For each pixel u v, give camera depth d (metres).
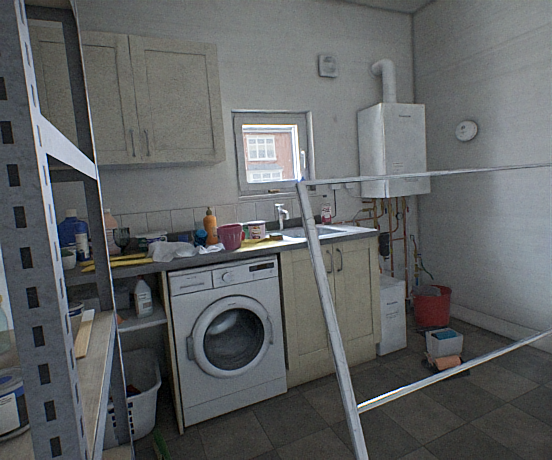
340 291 2.018
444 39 2.607
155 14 2.059
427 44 2.753
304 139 2.623
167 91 1.830
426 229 2.972
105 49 1.698
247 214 2.373
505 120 2.260
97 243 0.911
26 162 0.297
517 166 0.498
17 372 0.487
